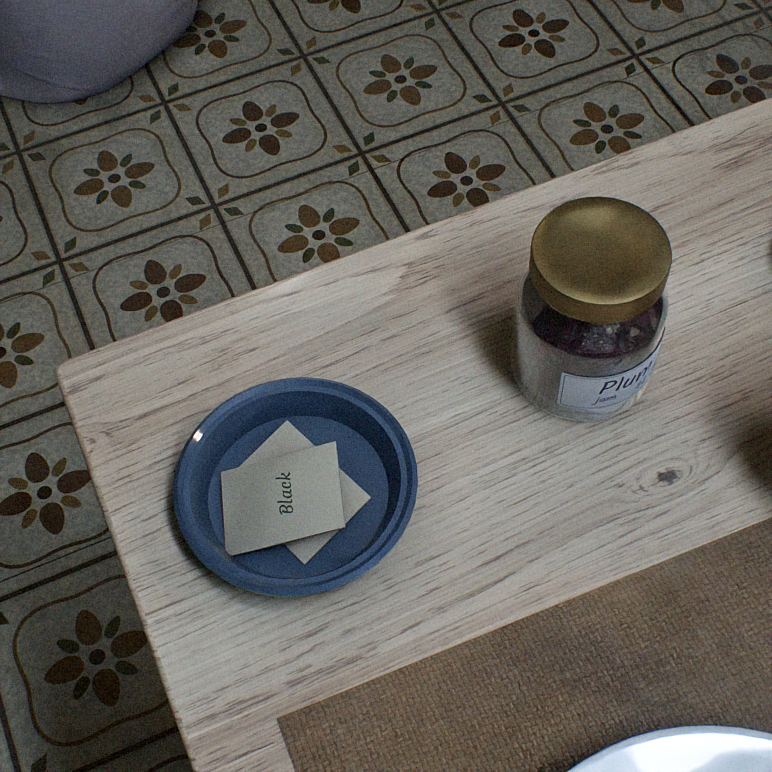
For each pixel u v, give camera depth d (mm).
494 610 530
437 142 1702
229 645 527
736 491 557
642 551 543
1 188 1690
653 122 1705
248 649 526
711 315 612
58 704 1282
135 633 1322
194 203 1659
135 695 1284
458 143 1699
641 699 504
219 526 553
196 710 512
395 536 530
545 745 495
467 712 504
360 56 1805
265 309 626
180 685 518
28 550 1382
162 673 522
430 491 564
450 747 496
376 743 499
